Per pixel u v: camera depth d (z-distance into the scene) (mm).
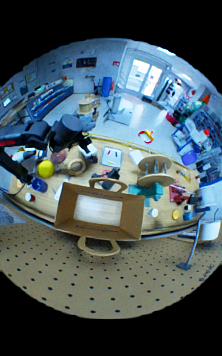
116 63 1133
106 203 486
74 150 567
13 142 122
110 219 459
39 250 93
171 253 132
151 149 1895
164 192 569
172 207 540
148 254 157
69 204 338
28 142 142
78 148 577
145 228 466
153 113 2816
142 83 2384
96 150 558
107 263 122
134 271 91
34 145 157
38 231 173
